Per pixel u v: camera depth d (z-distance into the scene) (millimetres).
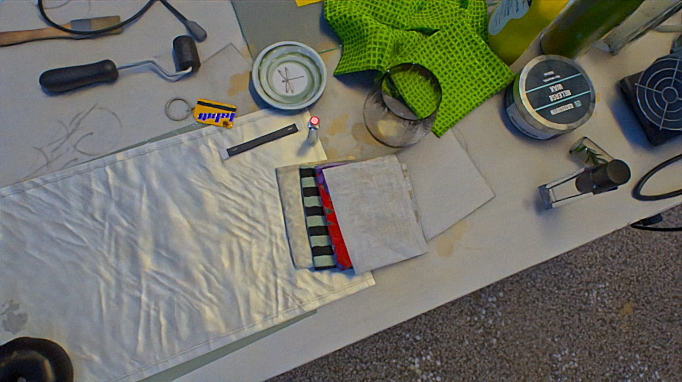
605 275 1492
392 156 559
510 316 1419
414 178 569
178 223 524
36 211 508
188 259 516
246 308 511
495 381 1366
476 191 576
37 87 543
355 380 1316
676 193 610
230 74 578
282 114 572
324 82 565
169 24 584
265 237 533
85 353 480
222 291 512
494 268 560
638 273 1508
